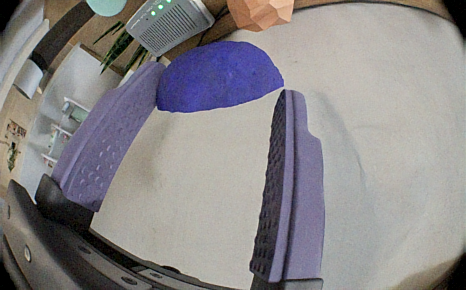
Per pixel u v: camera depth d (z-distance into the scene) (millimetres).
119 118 51
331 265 87
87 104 1265
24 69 254
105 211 382
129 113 57
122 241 264
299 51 187
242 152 178
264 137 170
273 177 52
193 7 219
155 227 215
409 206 64
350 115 123
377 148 99
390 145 91
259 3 112
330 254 92
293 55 190
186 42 342
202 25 258
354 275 72
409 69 85
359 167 105
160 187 242
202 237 164
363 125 113
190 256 161
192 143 234
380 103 106
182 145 247
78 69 1096
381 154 95
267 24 131
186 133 253
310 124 145
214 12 256
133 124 61
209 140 216
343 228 95
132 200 287
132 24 249
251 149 173
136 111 61
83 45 1063
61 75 921
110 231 318
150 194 252
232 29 293
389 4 103
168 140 279
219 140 205
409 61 85
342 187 108
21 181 513
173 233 190
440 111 53
